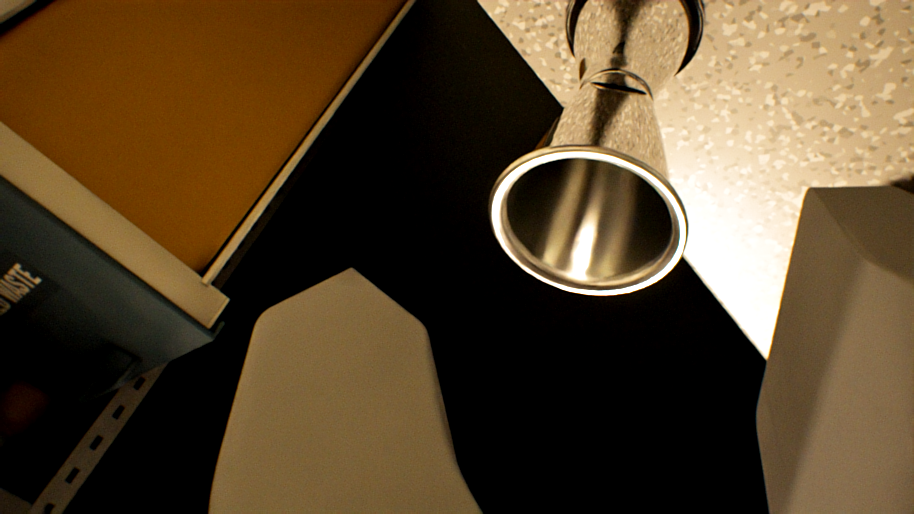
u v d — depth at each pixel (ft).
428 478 0.204
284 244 6.152
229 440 0.242
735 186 0.862
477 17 4.041
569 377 6.404
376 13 3.448
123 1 2.417
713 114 0.799
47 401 3.769
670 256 0.529
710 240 0.935
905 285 0.259
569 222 0.616
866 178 0.803
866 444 0.307
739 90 0.769
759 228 0.898
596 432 6.961
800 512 0.380
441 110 4.601
